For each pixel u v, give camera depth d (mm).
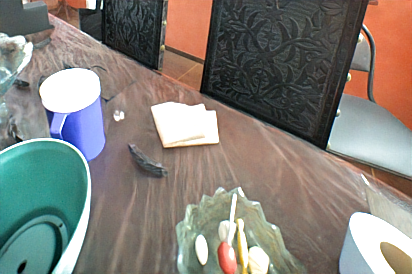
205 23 1947
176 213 282
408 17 1062
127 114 469
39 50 743
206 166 348
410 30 1067
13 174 271
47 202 277
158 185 318
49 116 323
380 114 830
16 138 377
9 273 227
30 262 232
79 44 799
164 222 273
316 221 277
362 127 755
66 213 267
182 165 351
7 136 396
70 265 189
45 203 277
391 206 298
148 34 986
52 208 275
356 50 966
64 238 255
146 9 978
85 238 258
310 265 243
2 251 249
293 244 257
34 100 498
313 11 563
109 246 251
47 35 868
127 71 637
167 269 235
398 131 755
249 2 683
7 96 506
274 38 638
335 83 542
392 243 217
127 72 632
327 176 329
